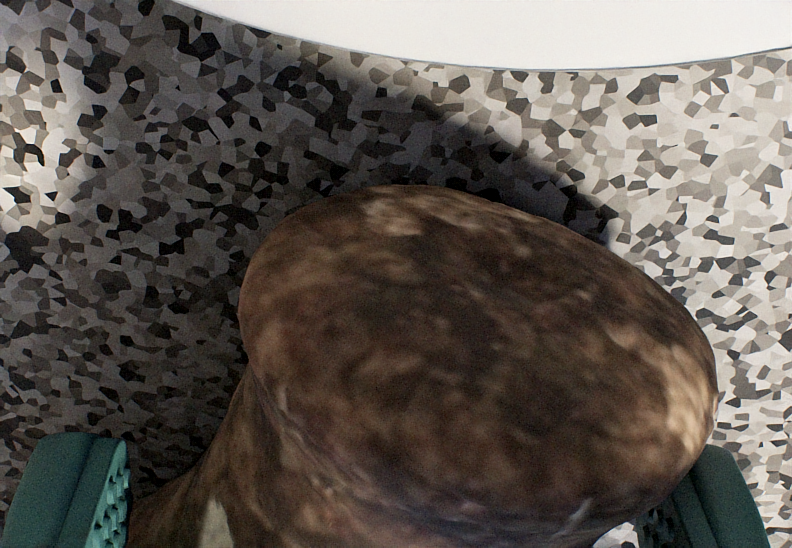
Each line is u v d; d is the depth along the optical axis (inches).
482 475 4.60
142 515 6.64
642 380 5.14
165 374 7.61
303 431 4.87
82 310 7.32
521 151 6.36
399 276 5.12
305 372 4.80
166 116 6.39
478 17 5.18
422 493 4.66
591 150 6.33
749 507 5.64
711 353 5.93
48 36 6.14
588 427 4.80
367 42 5.29
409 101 6.22
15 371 7.70
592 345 5.13
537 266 5.56
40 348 7.55
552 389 4.83
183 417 7.85
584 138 6.28
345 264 5.16
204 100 6.31
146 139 6.50
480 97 6.18
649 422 5.00
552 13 5.14
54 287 7.22
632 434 4.91
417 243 5.35
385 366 4.74
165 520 6.21
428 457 4.60
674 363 5.39
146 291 7.18
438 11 5.17
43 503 5.46
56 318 7.38
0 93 6.38
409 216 5.60
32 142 6.57
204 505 5.82
